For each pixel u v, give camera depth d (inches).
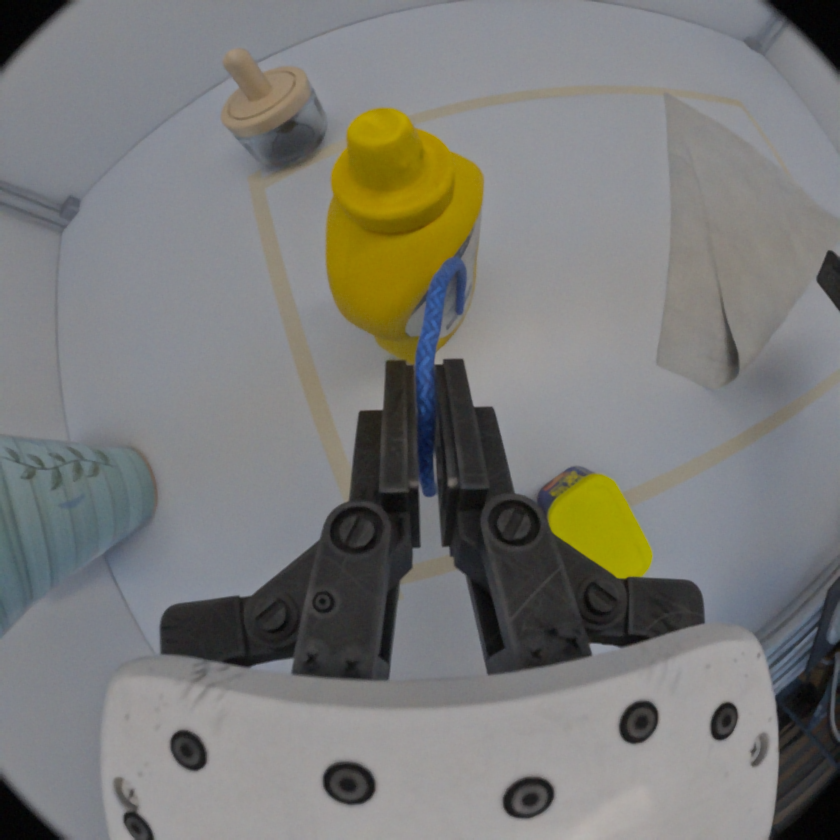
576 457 10.10
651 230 9.32
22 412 9.57
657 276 9.43
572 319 9.88
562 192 9.60
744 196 8.43
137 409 11.71
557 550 2.14
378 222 3.81
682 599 2.01
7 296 8.52
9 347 8.89
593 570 2.22
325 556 2.15
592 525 8.25
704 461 9.58
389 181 3.38
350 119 10.14
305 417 10.89
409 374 3.31
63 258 12.20
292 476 11.06
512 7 8.76
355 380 10.66
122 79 6.56
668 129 8.68
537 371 10.09
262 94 6.96
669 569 9.91
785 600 9.16
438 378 3.26
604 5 7.91
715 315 9.19
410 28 9.48
